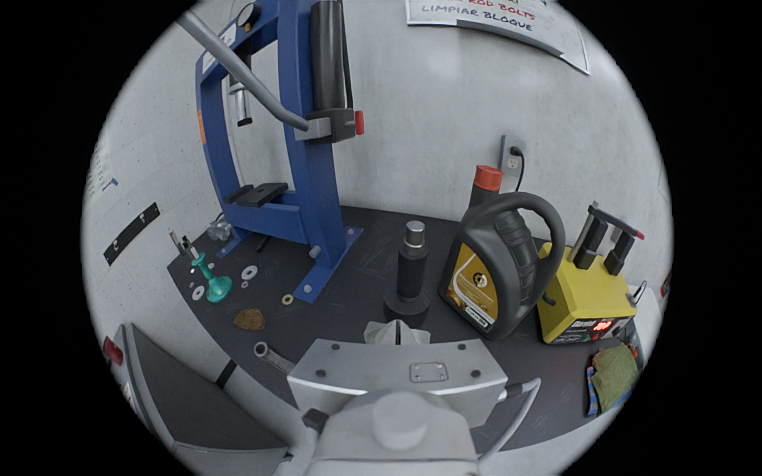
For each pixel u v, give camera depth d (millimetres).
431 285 414
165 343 390
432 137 500
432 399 64
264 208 403
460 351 104
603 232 170
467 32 244
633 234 115
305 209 369
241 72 98
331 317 357
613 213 295
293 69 197
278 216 401
